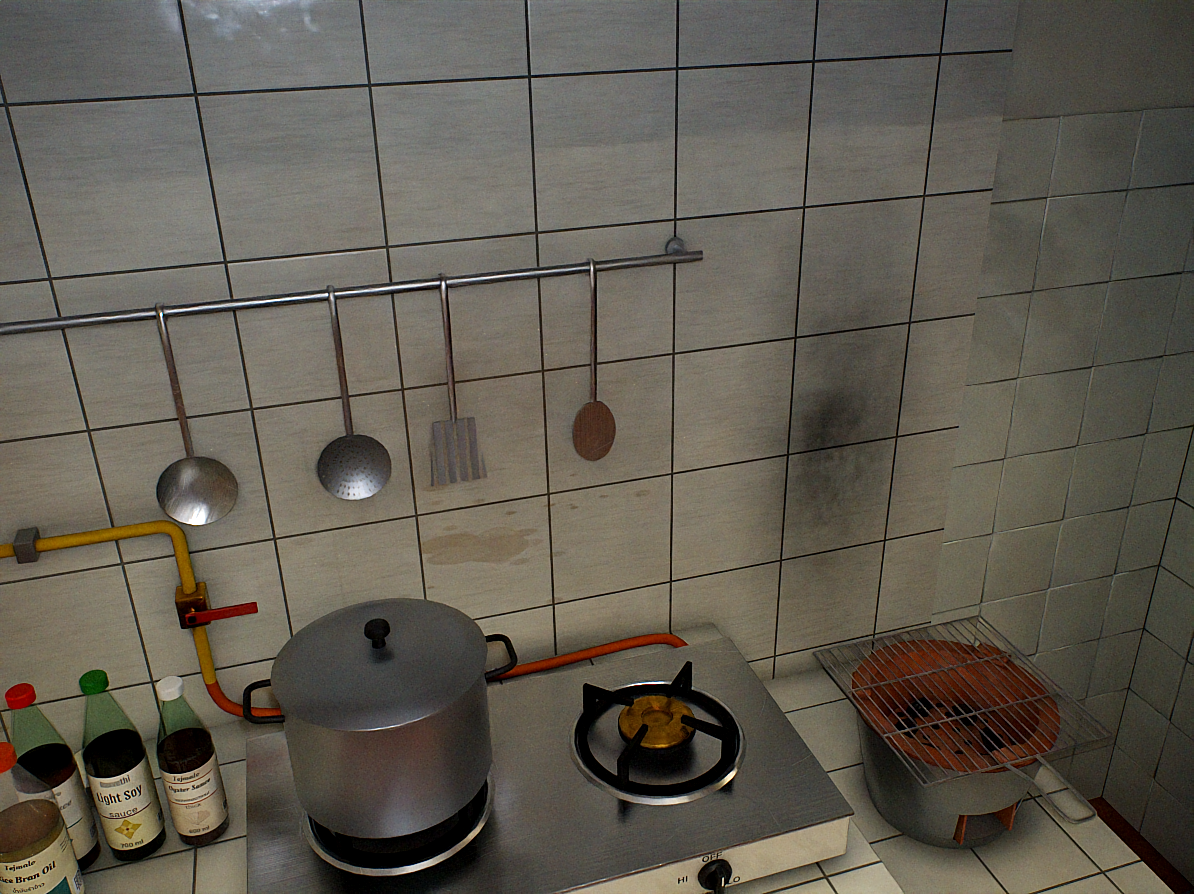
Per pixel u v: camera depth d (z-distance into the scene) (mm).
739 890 1275
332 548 1503
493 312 1432
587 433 1497
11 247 1219
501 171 1356
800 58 1417
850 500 1760
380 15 1237
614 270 1460
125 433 1347
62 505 1360
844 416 1683
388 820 1152
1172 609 2059
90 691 1233
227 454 1399
